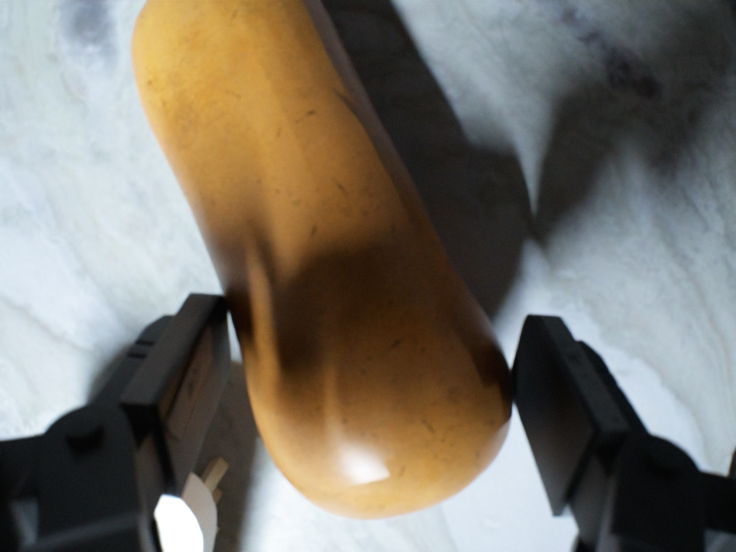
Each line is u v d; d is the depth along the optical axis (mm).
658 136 135
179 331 85
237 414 141
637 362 141
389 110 134
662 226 137
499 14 131
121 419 64
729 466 145
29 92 132
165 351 80
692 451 144
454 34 132
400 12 131
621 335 140
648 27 131
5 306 138
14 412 141
